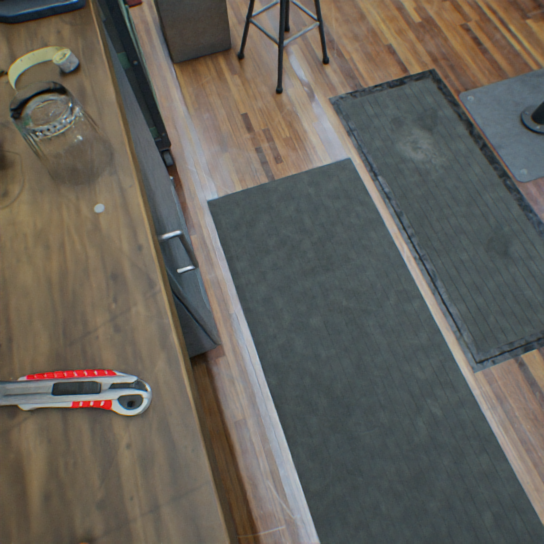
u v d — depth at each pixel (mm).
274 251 1395
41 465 341
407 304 1311
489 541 1054
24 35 550
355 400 1197
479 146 1554
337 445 1150
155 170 890
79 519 324
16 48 541
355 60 1753
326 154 1557
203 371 1243
